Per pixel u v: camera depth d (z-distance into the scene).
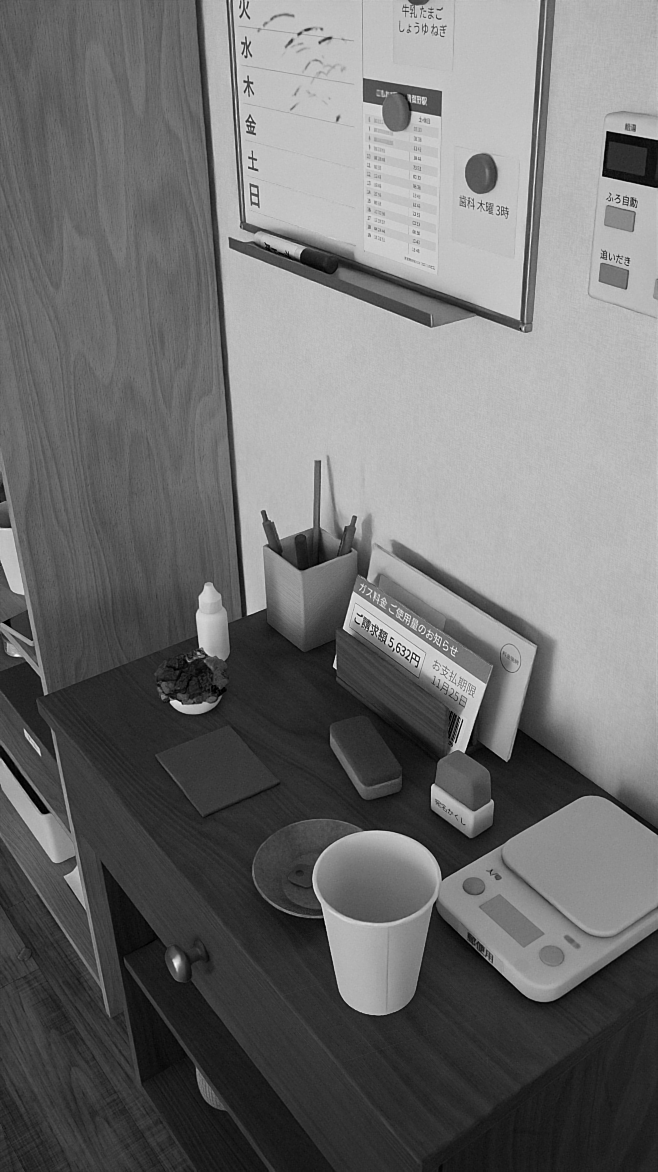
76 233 1.166
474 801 0.953
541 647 1.031
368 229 1.033
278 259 1.077
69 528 1.308
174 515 1.389
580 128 0.804
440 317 0.937
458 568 1.098
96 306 1.213
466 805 0.959
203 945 0.987
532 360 0.920
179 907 1.010
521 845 0.922
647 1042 0.894
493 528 1.033
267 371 1.276
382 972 0.787
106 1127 1.555
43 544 1.296
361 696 1.135
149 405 1.303
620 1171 0.984
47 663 1.369
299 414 1.249
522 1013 0.819
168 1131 1.440
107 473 1.307
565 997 0.830
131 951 1.365
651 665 0.921
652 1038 0.897
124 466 1.317
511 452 0.978
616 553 0.913
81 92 1.109
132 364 1.268
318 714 1.124
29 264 1.150
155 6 1.116
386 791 1.016
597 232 0.800
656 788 0.964
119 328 1.240
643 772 0.972
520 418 0.955
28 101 1.083
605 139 0.768
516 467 0.979
